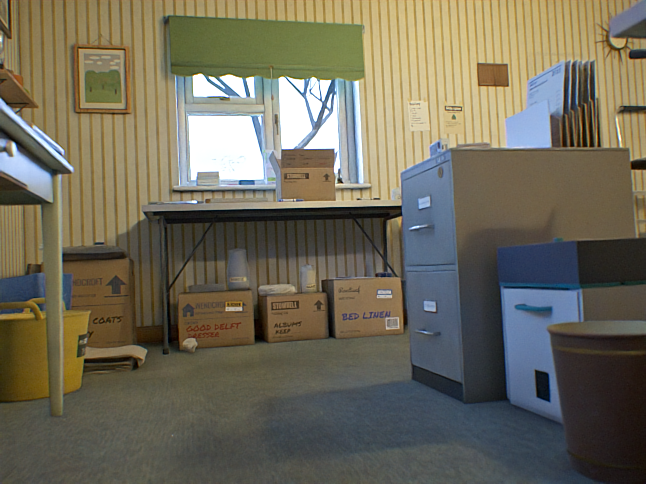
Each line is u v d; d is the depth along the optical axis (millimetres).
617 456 1000
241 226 3743
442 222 1732
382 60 4016
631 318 1299
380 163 3973
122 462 1257
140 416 1668
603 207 1761
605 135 4376
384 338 3217
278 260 3784
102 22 3621
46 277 1731
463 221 1657
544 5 4321
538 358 1441
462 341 1637
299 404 1724
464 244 1654
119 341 3062
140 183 3620
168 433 1473
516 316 1531
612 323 1194
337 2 3967
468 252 1656
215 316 3178
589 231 1745
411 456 1207
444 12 4138
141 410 1743
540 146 1881
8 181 1337
